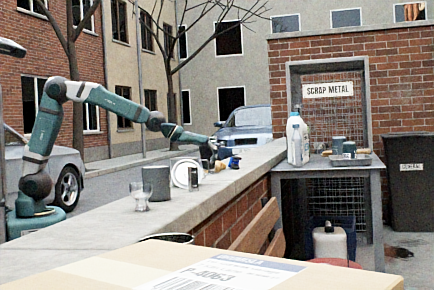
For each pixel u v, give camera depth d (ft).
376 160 9.508
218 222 5.384
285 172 8.769
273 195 8.808
